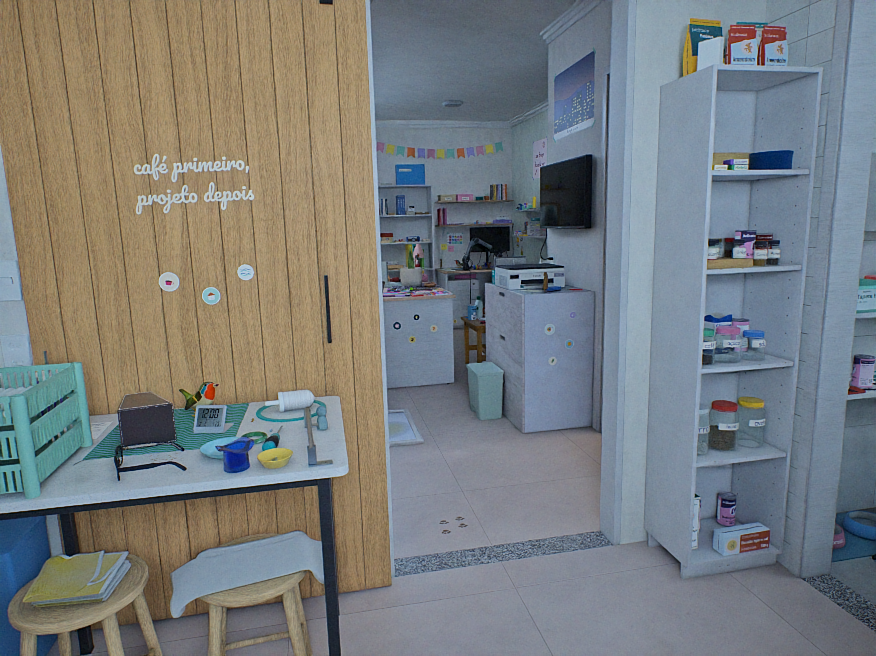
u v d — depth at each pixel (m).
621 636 1.848
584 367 3.635
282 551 1.551
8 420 1.212
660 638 1.834
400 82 5.287
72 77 1.656
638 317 2.217
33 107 1.649
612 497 2.349
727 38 2.103
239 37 1.724
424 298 4.615
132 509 1.890
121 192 1.730
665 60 2.070
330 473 1.348
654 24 2.040
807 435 2.036
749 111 2.146
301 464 1.374
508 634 1.871
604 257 3.430
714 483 2.390
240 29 1.721
